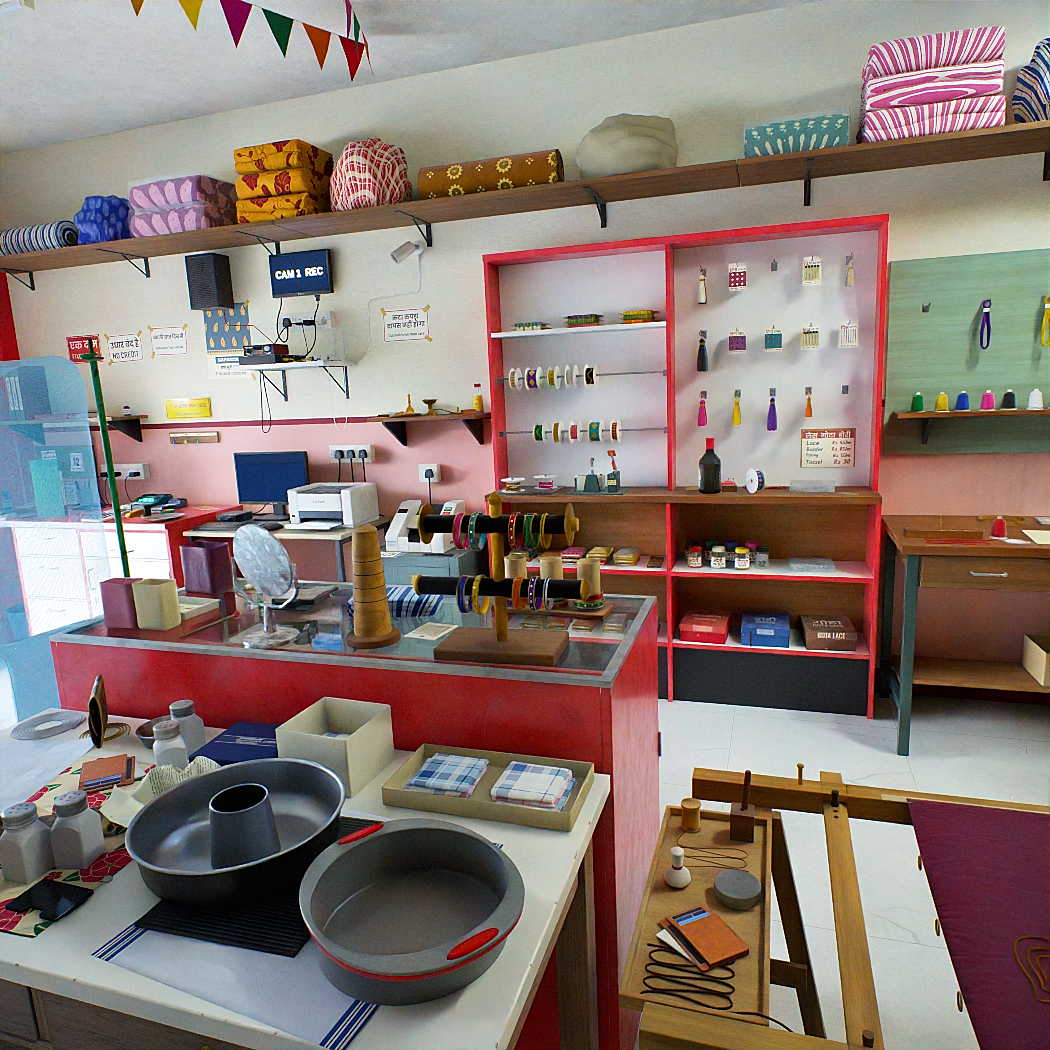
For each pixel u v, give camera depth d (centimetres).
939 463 303.0
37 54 300.1
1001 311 285.2
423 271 354.5
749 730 297.8
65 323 425.1
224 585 188.0
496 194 303.3
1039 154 274.0
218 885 90.5
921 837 127.6
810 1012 154.5
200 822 111.2
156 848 104.1
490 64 327.4
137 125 383.3
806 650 306.2
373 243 359.5
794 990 171.4
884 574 313.5
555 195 306.7
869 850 220.1
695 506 335.6
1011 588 250.5
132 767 131.3
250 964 84.9
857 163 278.5
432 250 351.2
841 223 282.8
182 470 419.2
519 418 351.7
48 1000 91.3
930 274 290.1
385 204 326.7
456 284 350.8
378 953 85.4
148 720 151.1
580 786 118.8
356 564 142.3
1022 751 271.9
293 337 382.2
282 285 372.9
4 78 320.6
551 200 314.9
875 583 292.1
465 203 313.4
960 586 255.2
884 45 255.0
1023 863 119.2
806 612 329.4
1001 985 96.1
